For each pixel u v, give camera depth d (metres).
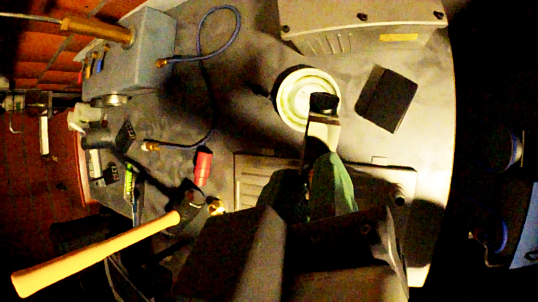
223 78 0.383
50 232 1.441
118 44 0.358
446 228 0.954
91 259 0.223
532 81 0.224
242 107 0.375
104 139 0.551
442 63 0.239
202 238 0.071
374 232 0.059
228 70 0.377
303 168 0.147
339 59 0.301
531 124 0.249
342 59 0.299
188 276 0.058
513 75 0.293
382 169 0.288
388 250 0.052
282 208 0.120
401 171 0.277
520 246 0.266
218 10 0.370
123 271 1.016
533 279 0.612
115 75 0.368
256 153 0.376
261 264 0.054
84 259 0.212
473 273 0.873
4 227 1.035
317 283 0.056
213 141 0.409
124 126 0.494
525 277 0.657
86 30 0.242
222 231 0.067
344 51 0.285
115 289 1.175
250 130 0.375
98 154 0.614
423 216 0.278
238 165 0.379
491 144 0.373
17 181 1.258
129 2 0.390
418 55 0.252
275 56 0.339
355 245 0.060
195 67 0.406
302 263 0.066
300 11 0.216
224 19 0.367
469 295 0.877
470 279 0.881
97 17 0.409
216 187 0.420
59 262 0.177
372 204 0.298
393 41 0.233
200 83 0.405
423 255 0.281
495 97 0.377
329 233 0.069
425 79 0.254
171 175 0.469
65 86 1.009
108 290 1.969
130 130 0.500
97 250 0.236
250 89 0.365
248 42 0.354
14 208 1.194
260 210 0.065
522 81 0.262
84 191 0.740
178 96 0.432
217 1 0.368
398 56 0.265
